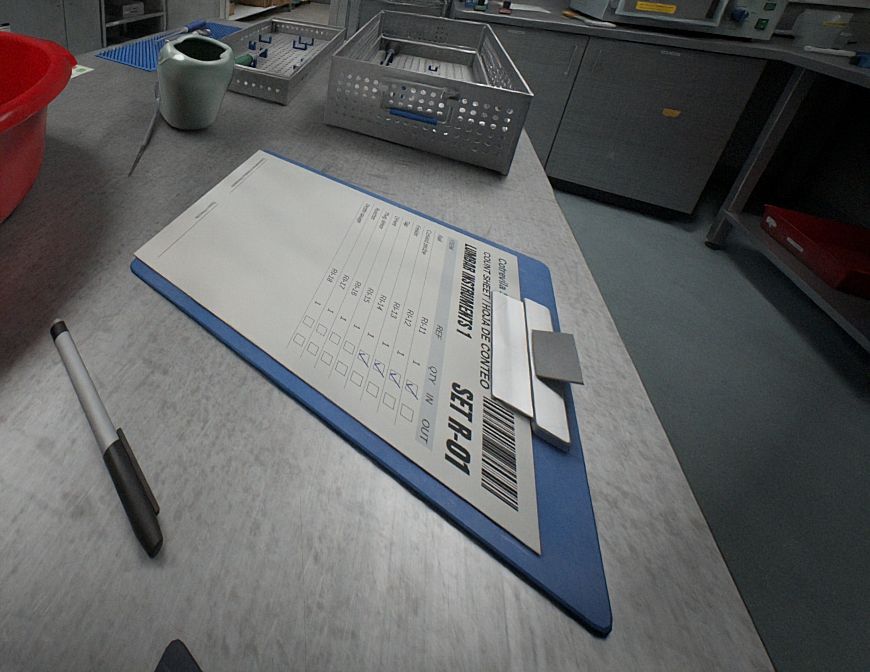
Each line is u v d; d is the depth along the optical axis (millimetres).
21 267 305
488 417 223
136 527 171
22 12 2282
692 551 180
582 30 1682
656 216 1794
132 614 153
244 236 346
